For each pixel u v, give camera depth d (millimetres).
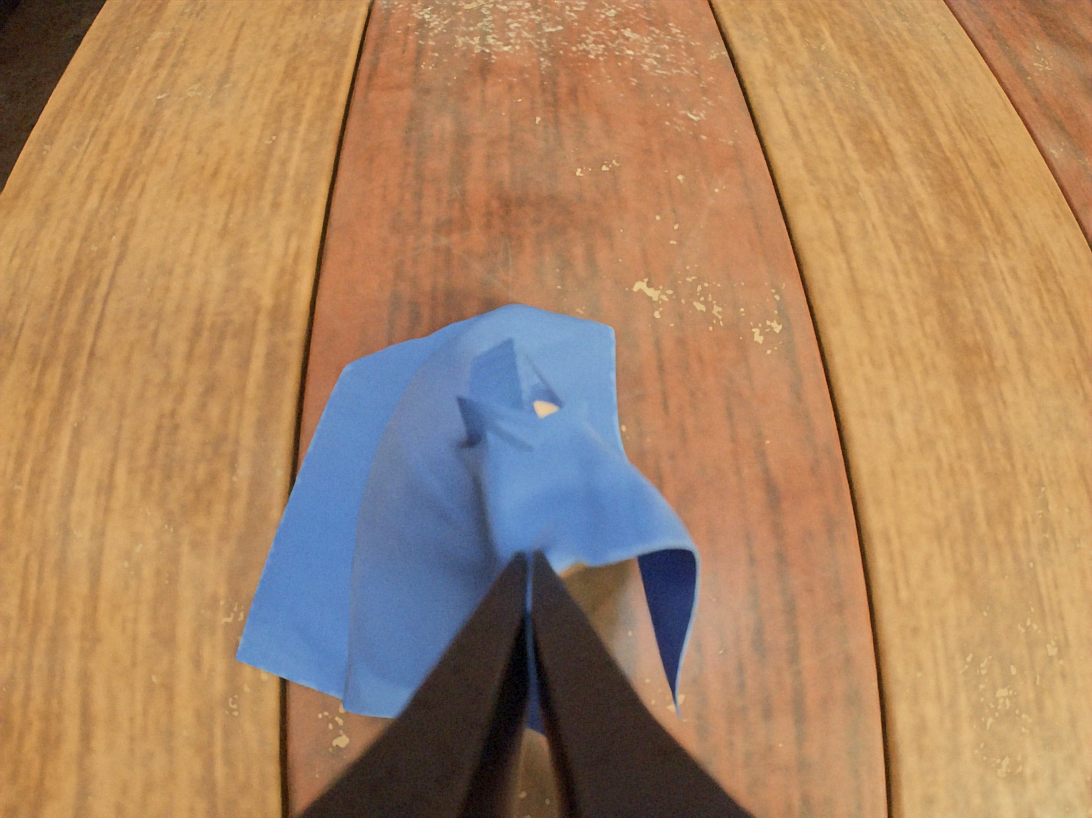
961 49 336
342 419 216
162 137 271
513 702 75
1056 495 216
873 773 175
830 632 195
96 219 251
